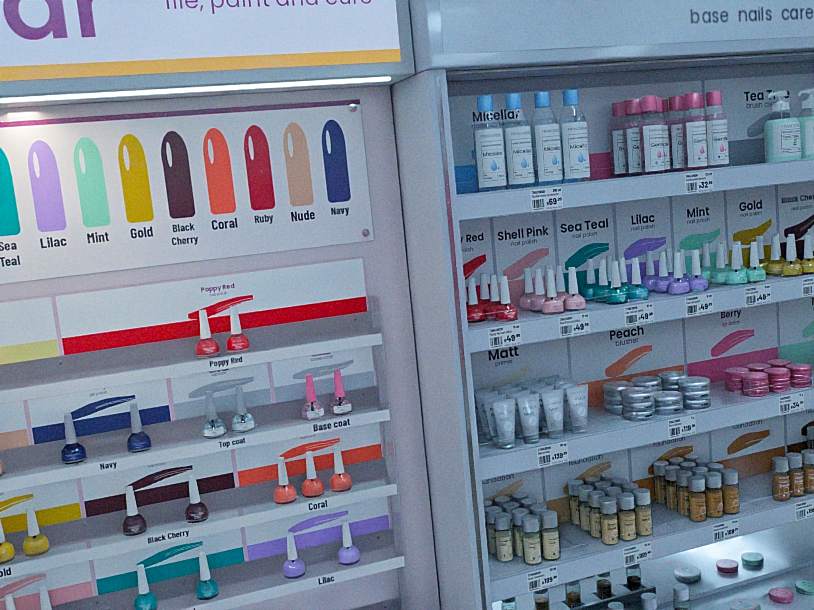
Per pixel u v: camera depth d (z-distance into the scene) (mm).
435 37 1392
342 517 1619
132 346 1483
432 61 1394
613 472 1803
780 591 1879
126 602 1505
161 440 1497
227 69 1348
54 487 1446
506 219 1666
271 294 1534
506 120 1646
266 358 1484
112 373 1459
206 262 1493
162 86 1321
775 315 1902
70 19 1268
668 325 1812
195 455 1461
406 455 1651
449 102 1605
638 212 1761
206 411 1517
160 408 1490
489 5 1416
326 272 1563
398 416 1638
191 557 1533
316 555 1611
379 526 1646
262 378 1544
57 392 1379
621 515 1657
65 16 1266
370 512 1637
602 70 1666
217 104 1473
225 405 1527
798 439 1957
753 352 1892
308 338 1557
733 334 1869
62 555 1406
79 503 1462
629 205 1753
